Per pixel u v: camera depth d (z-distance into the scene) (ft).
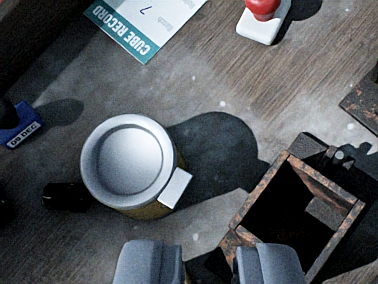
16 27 2.016
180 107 2.069
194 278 1.896
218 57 2.101
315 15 2.090
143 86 2.113
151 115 2.077
